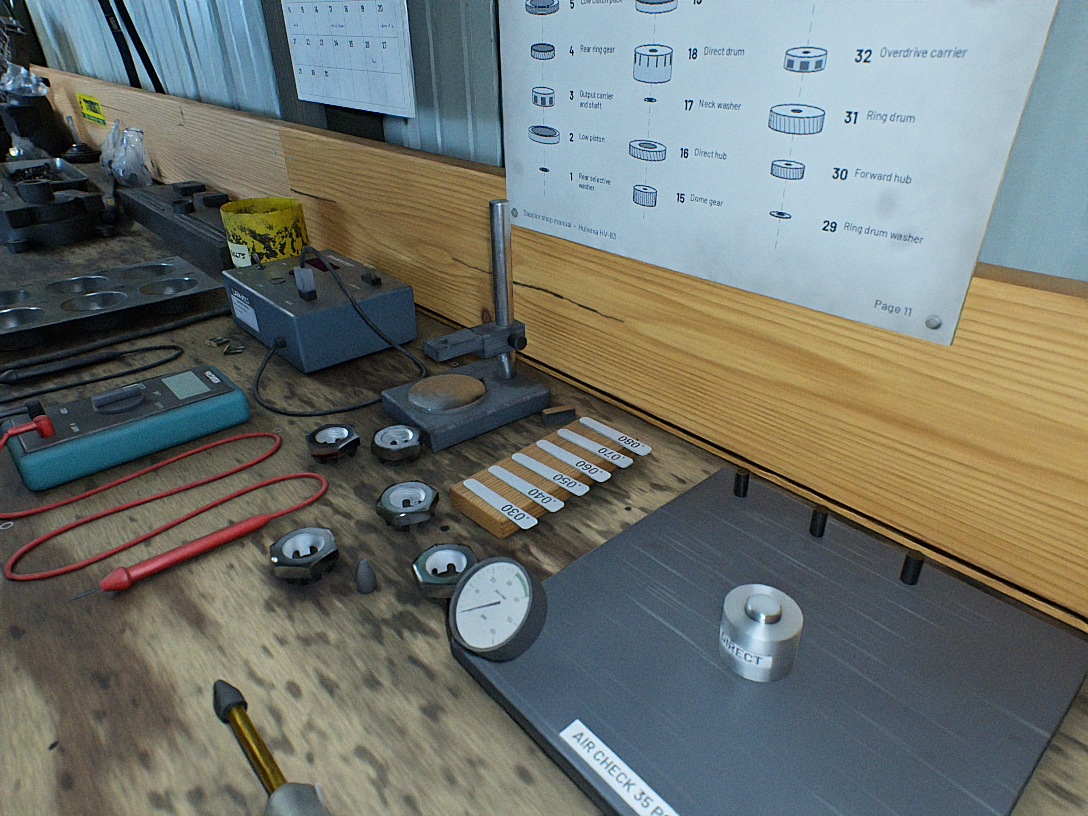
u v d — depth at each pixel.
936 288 0.414
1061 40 0.450
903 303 0.431
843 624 0.401
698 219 0.523
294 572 0.453
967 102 0.374
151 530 0.515
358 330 0.751
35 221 1.168
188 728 0.371
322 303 0.729
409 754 0.355
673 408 0.614
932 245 0.408
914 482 0.470
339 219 0.985
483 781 0.342
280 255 0.918
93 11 2.016
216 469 0.583
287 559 0.456
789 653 0.361
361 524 0.516
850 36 0.405
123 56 1.581
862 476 0.497
